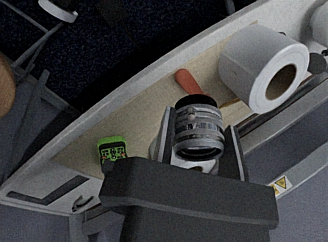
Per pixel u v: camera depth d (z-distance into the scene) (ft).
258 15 0.899
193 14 3.366
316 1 0.914
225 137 0.482
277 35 0.791
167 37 3.594
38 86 2.659
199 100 0.468
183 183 0.272
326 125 1.945
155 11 3.091
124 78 3.994
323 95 1.427
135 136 1.340
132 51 3.570
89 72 3.560
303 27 1.068
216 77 1.172
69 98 3.823
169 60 0.959
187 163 1.203
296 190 1.792
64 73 3.349
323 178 1.687
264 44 0.787
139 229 0.219
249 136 1.627
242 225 0.257
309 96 1.500
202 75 1.117
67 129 1.105
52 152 1.150
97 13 2.761
